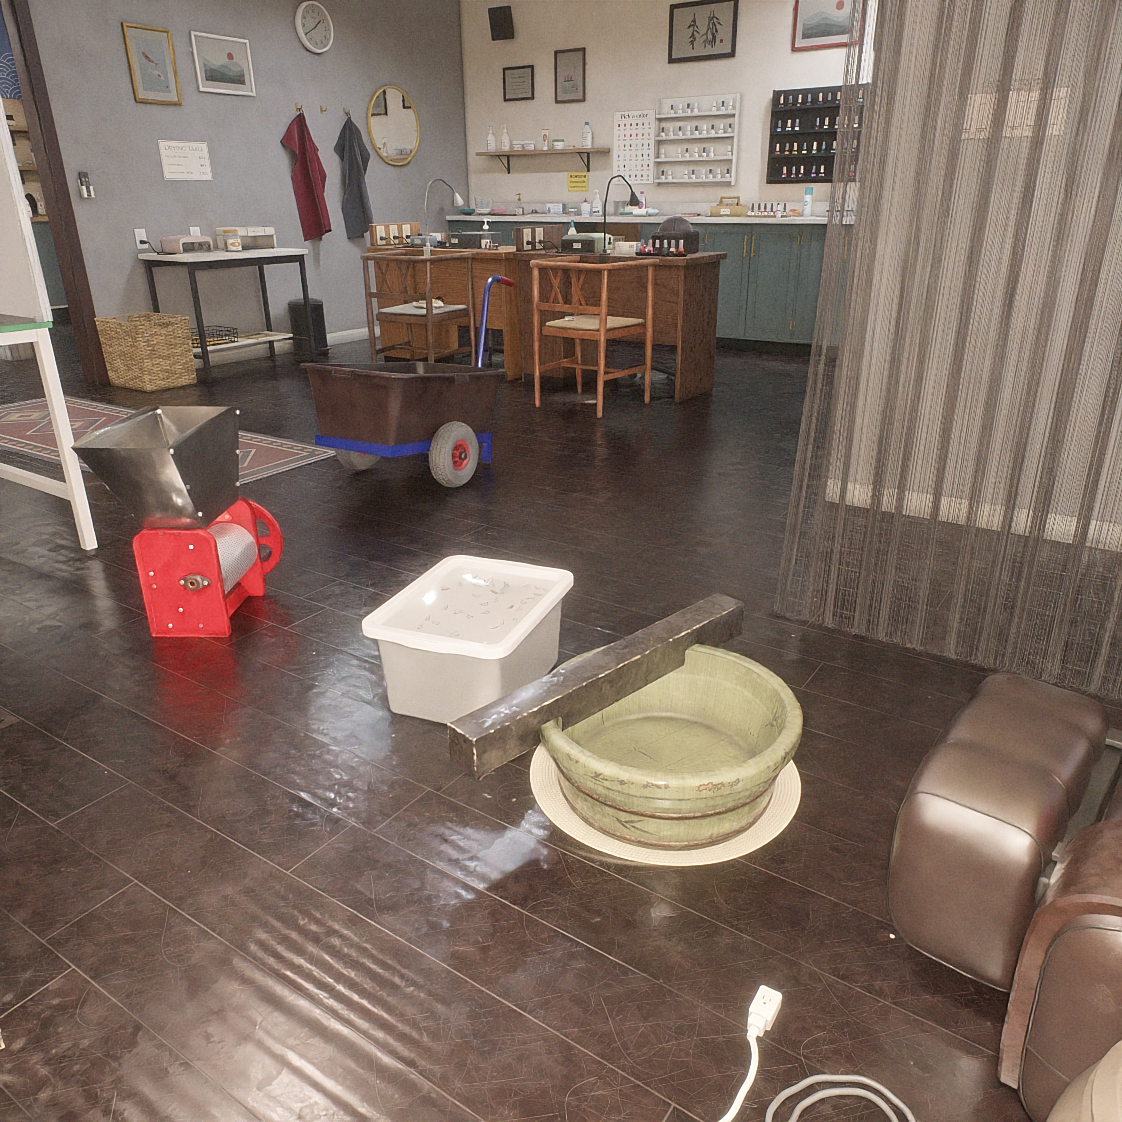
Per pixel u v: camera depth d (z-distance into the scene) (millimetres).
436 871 1542
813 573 2365
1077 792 1272
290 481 3640
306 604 2548
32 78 4879
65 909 1476
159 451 2095
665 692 1915
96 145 5225
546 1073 1192
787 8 5962
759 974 1336
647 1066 1200
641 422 4513
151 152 5492
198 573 2324
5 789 1775
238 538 2467
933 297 1989
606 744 1827
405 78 7009
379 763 1834
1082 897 918
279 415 4726
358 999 1303
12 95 4890
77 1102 1168
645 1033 1245
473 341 5474
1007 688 1448
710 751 1802
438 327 6056
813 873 1530
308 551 2926
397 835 1629
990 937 1219
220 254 5462
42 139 4987
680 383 4895
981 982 1279
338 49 6451
